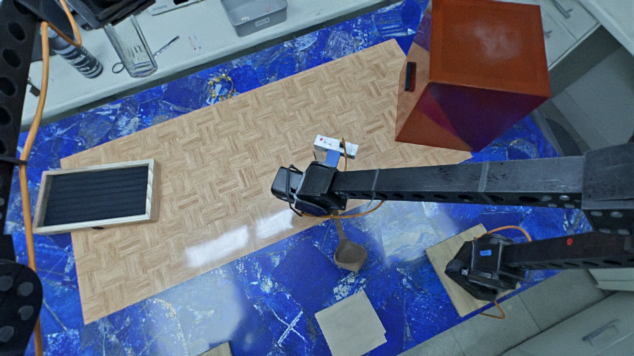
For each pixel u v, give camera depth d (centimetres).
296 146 79.7
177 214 73.9
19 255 71.2
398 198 37.1
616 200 19.4
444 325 64.8
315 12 100.9
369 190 38.2
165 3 98.1
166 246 71.3
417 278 68.2
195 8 102.3
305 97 84.9
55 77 93.3
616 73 147.4
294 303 66.8
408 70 71.1
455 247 69.2
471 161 77.6
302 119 82.5
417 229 71.9
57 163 79.1
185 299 67.4
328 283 68.1
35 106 89.8
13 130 24.3
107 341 64.7
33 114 89.1
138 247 71.3
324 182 44.5
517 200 26.4
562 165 23.5
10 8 25.0
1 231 22.7
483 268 51.2
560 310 145.5
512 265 47.0
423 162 77.6
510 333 142.5
